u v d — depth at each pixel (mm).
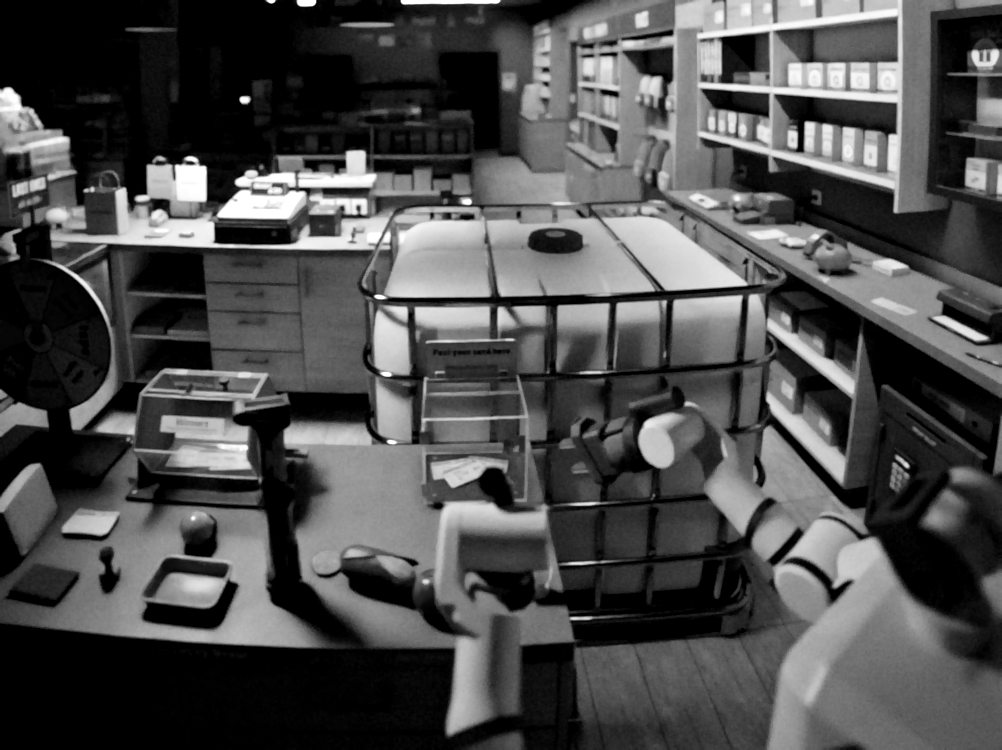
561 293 1590
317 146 4741
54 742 855
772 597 1595
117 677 994
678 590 1569
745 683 1329
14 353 1080
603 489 1467
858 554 587
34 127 6045
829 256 2173
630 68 5538
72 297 1081
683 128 4139
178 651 729
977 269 1872
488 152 12010
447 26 11341
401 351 1491
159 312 2982
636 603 1532
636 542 1495
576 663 1430
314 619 783
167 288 2852
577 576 1513
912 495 387
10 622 725
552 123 9582
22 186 2906
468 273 1723
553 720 768
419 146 4765
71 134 7991
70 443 1118
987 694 305
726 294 1446
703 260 1764
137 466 1119
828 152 2550
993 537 345
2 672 971
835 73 2505
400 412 1497
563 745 770
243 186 3299
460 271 1742
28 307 1079
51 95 7795
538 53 10728
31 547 866
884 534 354
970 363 1417
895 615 377
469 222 2319
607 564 1463
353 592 837
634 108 5549
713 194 3539
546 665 764
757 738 1184
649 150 5235
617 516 1493
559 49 9570
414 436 1476
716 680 1346
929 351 1557
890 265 2157
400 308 1537
